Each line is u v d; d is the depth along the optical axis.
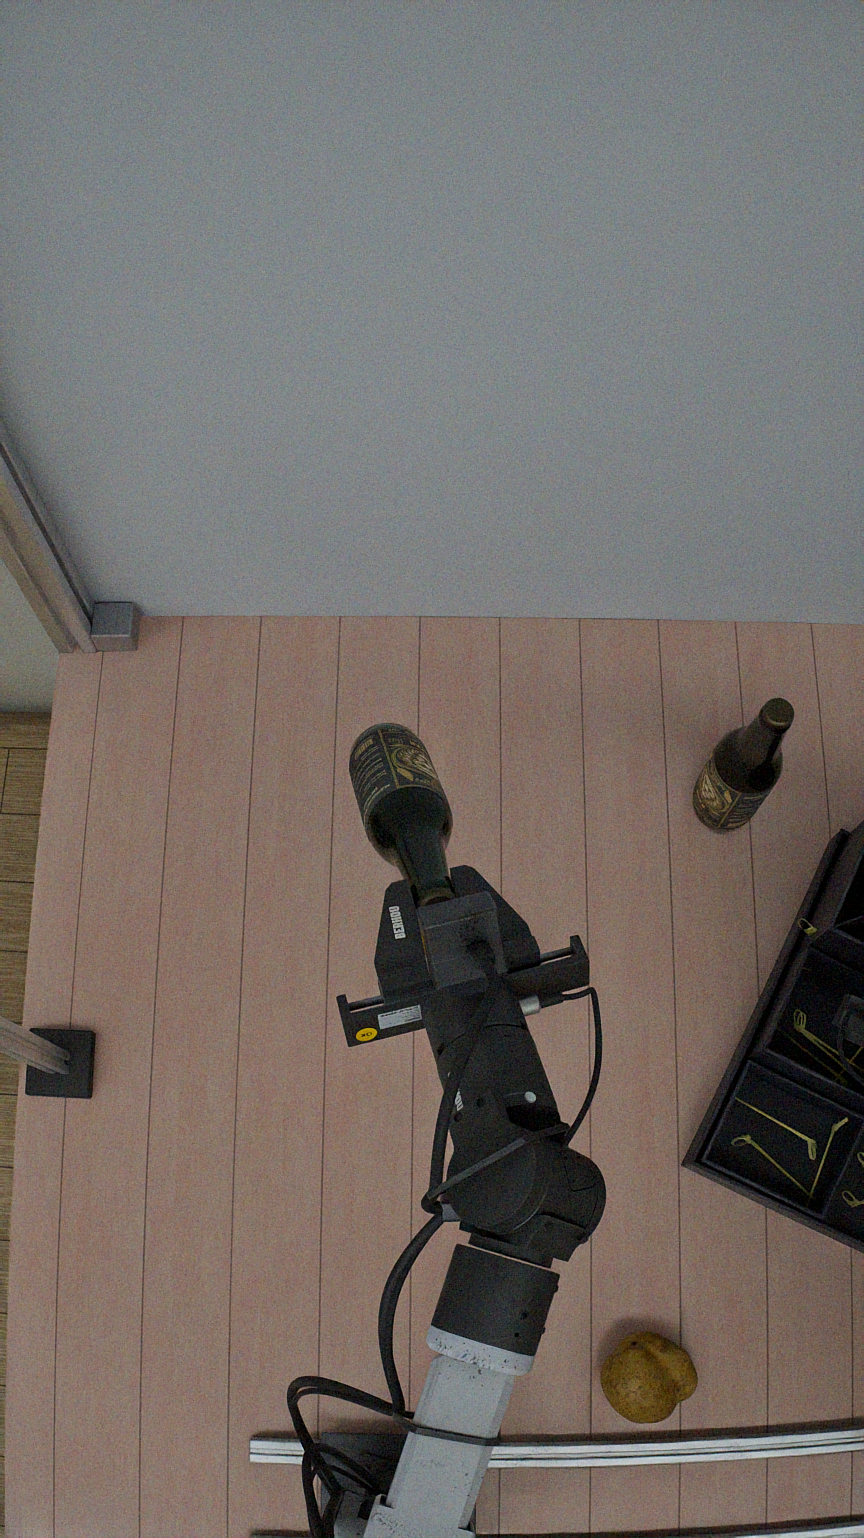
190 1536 1.036
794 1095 1.158
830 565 1.202
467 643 1.310
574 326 0.888
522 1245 0.674
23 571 1.142
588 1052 1.180
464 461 1.053
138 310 0.870
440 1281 1.114
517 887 1.230
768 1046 1.173
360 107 0.699
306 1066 1.176
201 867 1.236
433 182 0.757
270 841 1.244
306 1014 1.191
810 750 1.274
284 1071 1.174
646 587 1.254
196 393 0.964
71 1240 1.122
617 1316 1.103
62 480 1.076
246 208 0.778
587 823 1.250
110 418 0.993
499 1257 0.672
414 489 1.094
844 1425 1.066
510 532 1.160
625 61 0.662
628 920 1.220
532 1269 0.671
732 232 0.791
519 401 0.974
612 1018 1.190
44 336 0.893
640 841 1.244
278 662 1.303
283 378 0.948
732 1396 1.078
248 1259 1.119
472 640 1.311
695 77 0.670
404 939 0.822
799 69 0.658
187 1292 1.109
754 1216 1.131
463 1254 0.683
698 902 1.225
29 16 0.623
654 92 0.683
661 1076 1.173
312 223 0.792
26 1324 1.096
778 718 1.035
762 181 0.746
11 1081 1.875
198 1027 1.187
